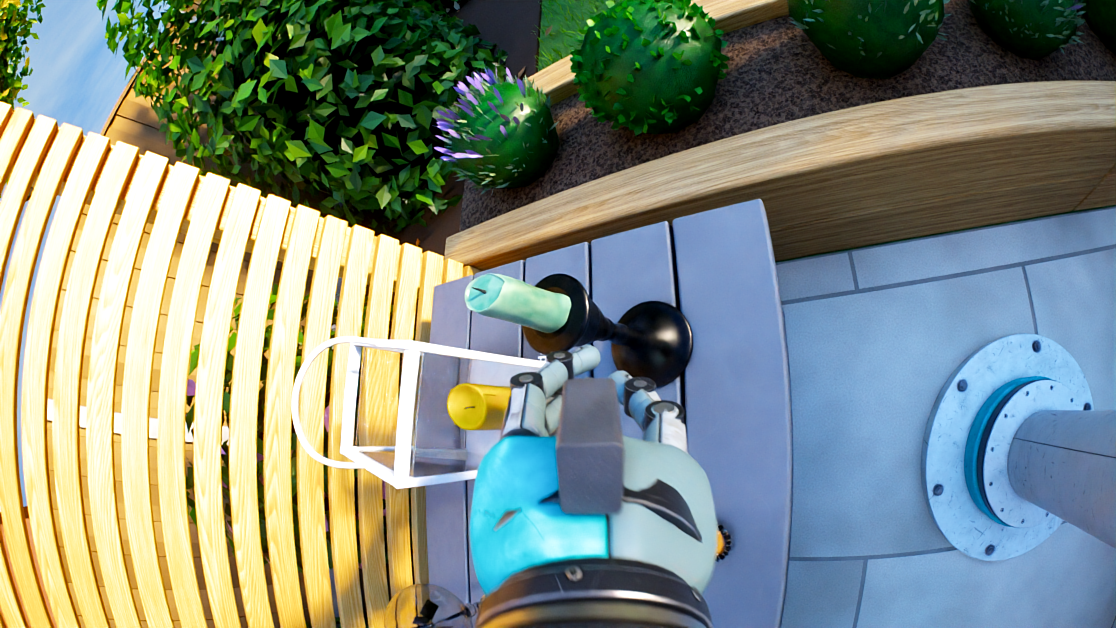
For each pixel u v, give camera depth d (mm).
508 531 89
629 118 601
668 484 100
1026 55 245
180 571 292
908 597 482
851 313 719
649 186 629
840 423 690
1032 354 407
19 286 156
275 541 433
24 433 140
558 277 273
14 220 140
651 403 173
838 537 628
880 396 648
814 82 517
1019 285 468
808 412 738
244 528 400
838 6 348
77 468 206
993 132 294
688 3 498
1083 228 337
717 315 375
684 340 383
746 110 589
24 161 140
